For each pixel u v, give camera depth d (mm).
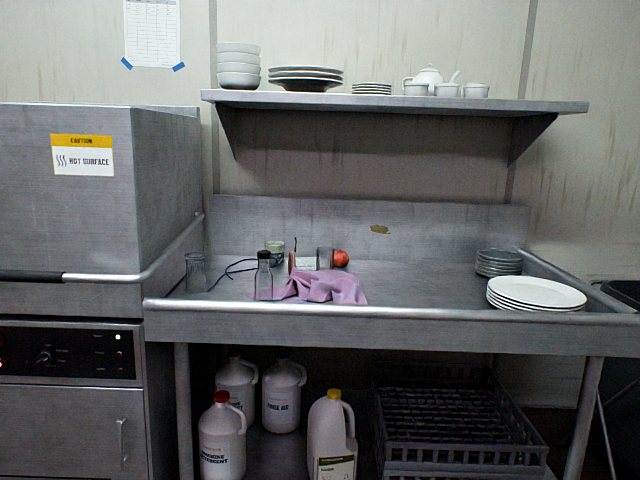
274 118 1732
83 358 1185
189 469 1301
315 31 1657
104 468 1267
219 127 1742
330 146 1754
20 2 1644
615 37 1652
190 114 1628
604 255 1846
